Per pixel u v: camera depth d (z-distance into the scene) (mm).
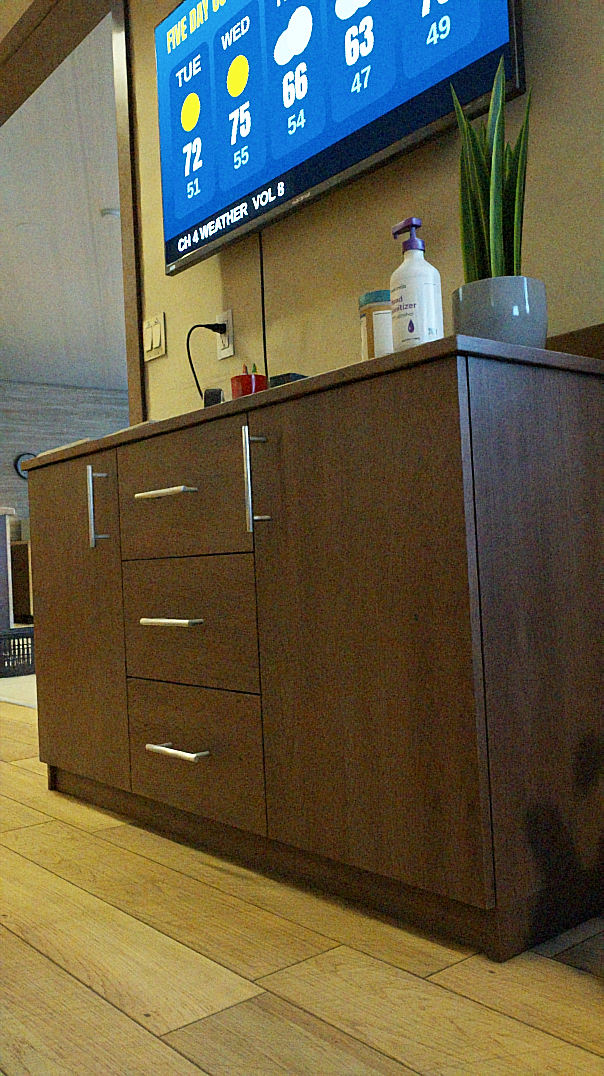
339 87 1829
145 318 2611
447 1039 989
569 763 1277
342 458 1346
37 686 2216
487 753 1173
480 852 1160
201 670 1652
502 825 1180
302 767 1434
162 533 1747
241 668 1555
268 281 2163
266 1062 961
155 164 2550
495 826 1171
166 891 1486
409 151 1708
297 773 1444
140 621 1731
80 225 5887
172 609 1725
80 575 2022
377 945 1238
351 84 1802
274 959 1210
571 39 1515
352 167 1806
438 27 1625
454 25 1596
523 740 1216
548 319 1562
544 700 1249
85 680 2014
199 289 2392
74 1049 1006
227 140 2132
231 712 1581
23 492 10433
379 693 1296
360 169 1789
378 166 1767
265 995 1111
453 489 1182
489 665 1180
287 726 1461
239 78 2090
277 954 1225
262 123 2027
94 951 1264
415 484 1233
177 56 2291
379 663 1295
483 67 1549
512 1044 972
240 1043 1002
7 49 3296
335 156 1843
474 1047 970
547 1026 1006
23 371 10001
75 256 6458
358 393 1316
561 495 1297
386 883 1339
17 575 10144
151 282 2581
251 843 1599
